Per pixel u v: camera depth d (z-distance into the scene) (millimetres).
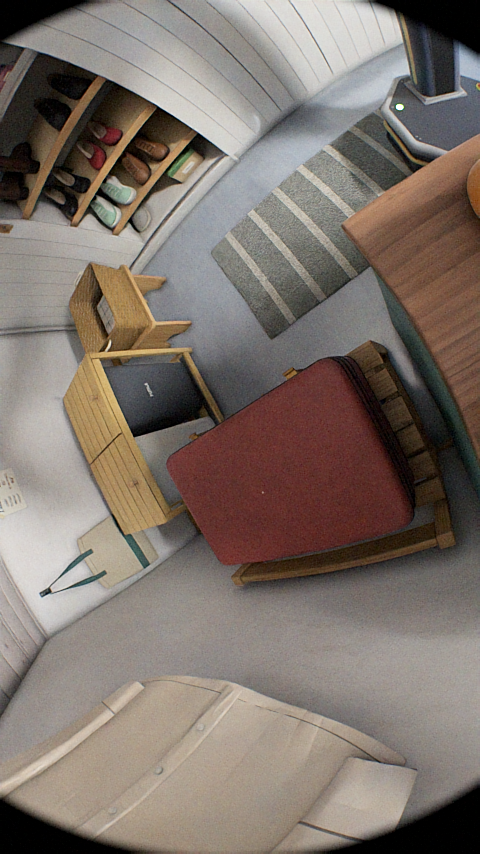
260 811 80
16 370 1288
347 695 243
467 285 146
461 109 304
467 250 138
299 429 472
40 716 327
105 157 779
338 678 283
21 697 405
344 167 792
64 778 120
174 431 1174
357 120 673
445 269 153
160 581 1120
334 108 695
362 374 533
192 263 1338
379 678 244
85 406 1052
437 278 159
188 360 1404
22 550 961
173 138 853
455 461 701
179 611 756
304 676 319
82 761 159
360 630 361
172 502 1013
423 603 330
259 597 647
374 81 530
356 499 436
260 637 477
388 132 571
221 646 497
